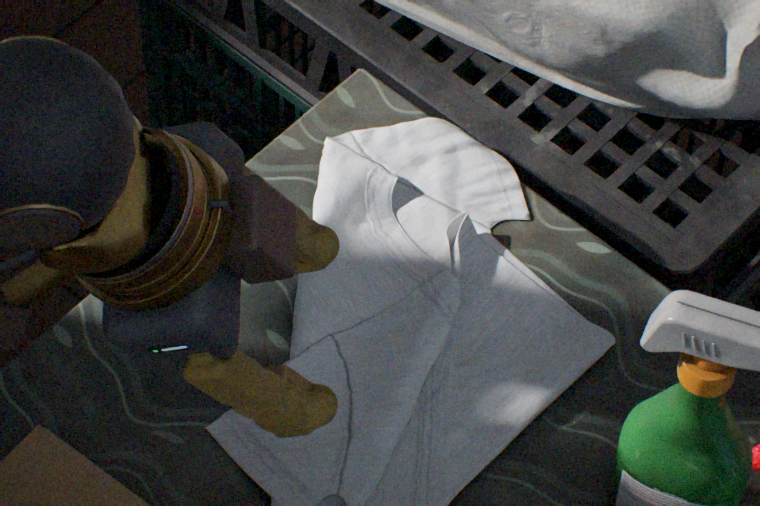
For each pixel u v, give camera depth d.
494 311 1.512
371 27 1.744
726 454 1.334
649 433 1.343
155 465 1.446
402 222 1.555
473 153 1.590
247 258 0.854
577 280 1.532
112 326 0.860
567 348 1.490
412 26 2.338
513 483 1.442
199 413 1.468
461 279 1.526
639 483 1.374
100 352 1.494
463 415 1.464
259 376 0.913
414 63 1.724
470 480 1.434
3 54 0.773
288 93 1.834
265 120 1.906
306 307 1.502
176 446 1.454
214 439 1.457
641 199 2.214
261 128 1.912
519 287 1.523
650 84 1.645
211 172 0.852
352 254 1.535
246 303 1.519
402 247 1.539
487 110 1.699
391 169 1.582
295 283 1.528
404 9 1.745
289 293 1.523
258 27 1.818
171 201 0.825
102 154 0.769
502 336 1.499
